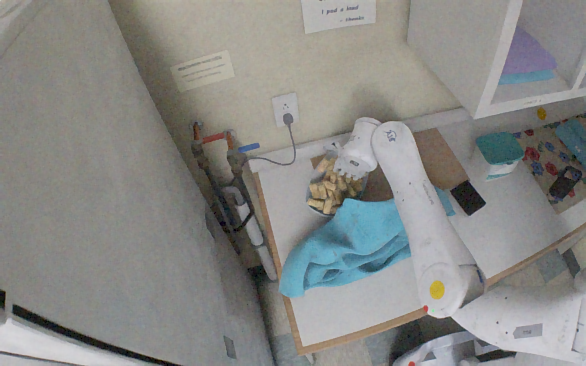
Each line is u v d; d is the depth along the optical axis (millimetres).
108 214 401
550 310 277
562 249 1586
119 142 491
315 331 797
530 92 631
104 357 285
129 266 422
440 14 620
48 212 266
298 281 811
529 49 654
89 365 321
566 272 1537
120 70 543
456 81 661
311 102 945
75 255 297
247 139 1004
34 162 255
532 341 290
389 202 744
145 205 549
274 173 1096
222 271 1044
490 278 802
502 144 932
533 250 821
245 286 1419
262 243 1433
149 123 674
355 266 800
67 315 248
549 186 934
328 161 1005
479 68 562
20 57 237
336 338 780
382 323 786
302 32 749
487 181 983
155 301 472
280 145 1061
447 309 424
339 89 927
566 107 1151
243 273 1474
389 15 749
